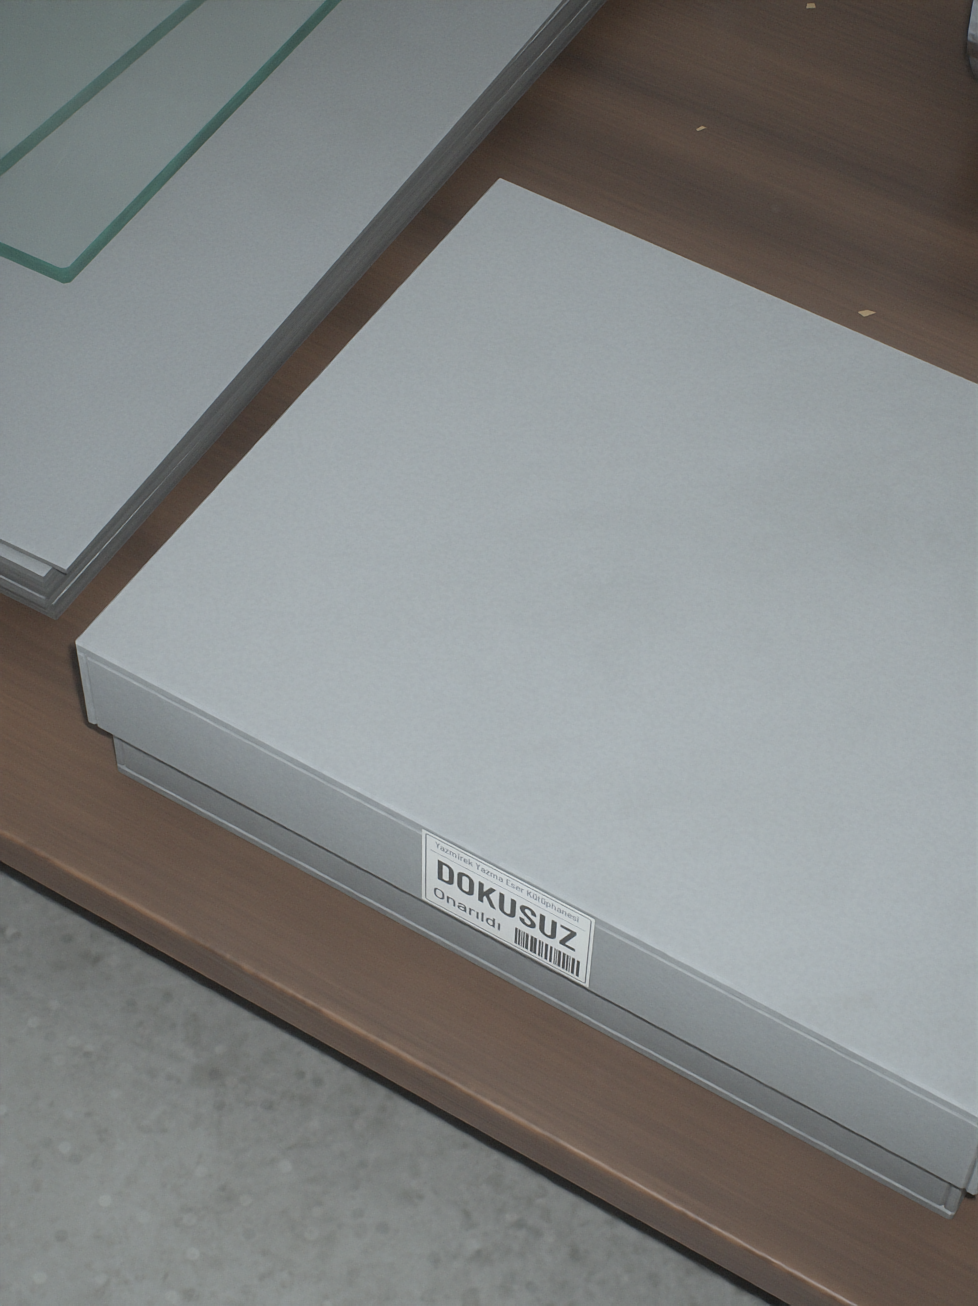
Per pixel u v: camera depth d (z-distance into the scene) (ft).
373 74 2.785
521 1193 2.321
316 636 2.179
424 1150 2.345
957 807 2.088
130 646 2.169
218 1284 2.263
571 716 2.135
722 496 2.284
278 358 2.615
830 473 2.303
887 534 2.261
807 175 2.820
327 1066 2.394
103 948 2.465
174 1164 2.331
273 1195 2.315
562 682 2.156
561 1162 2.132
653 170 2.820
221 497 2.270
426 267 2.449
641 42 2.949
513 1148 2.162
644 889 2.035
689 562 2.237
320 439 2.314
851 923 2.020
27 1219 2.295
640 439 2.322
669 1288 2.270
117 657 2.161
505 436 2.321
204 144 2.712
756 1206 2.081
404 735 2.119
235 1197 2.313
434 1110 2.369
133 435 2.463
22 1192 2.311
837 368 2.381
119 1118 2.357
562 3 2.871
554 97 2.889
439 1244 2.290
